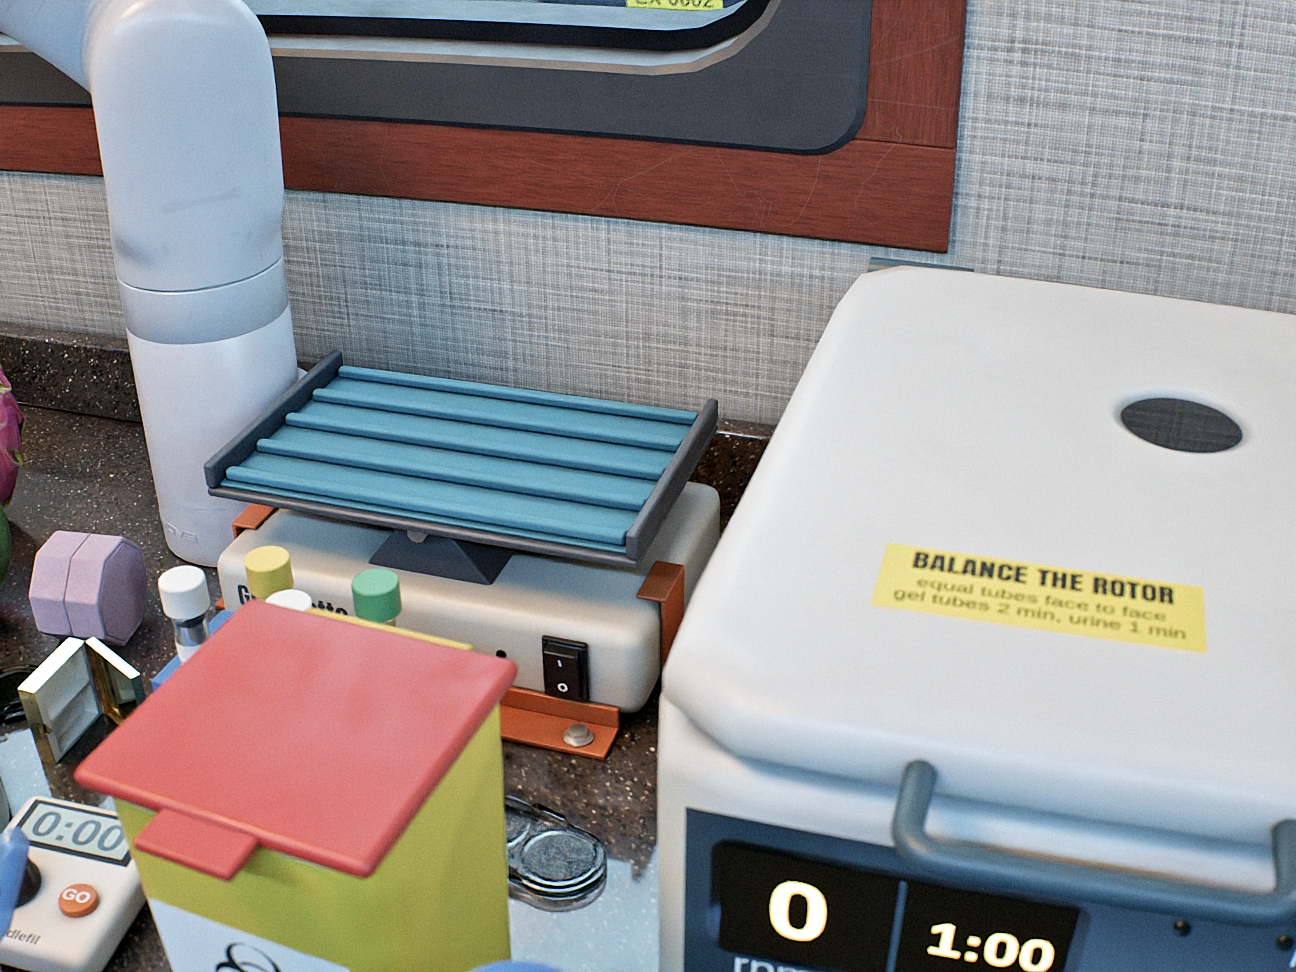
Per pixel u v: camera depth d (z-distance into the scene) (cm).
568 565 71.3
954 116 72.1
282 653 44.0
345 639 44.6
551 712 69.6
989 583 43.8
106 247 93.0
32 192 92.7
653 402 86.3
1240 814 36.1
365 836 37.0
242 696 42.1
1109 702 38.7
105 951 54.7
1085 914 39.0
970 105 72.1
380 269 87.4
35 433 96.1
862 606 42.9
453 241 85.0
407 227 85.4
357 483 70.4
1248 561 44.7
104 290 94.8
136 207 70.1
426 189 83.2
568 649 67.1
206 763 39.4
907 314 61.7
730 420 84.5
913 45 70.9
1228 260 71.7
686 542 73.5
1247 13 65.5
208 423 76.8
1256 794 36.0
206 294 73.3
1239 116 68.0
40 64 86.5
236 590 72.6
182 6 66.1
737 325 82.2
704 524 75.7
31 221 93.9
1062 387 55.6
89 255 93.8
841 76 72.5
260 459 72.6
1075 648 40.9
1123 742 37.4
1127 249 73.2
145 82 66.8
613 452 73.0
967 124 72.6
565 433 74.2
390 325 89.2
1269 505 47.7
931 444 51.6
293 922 38.9
